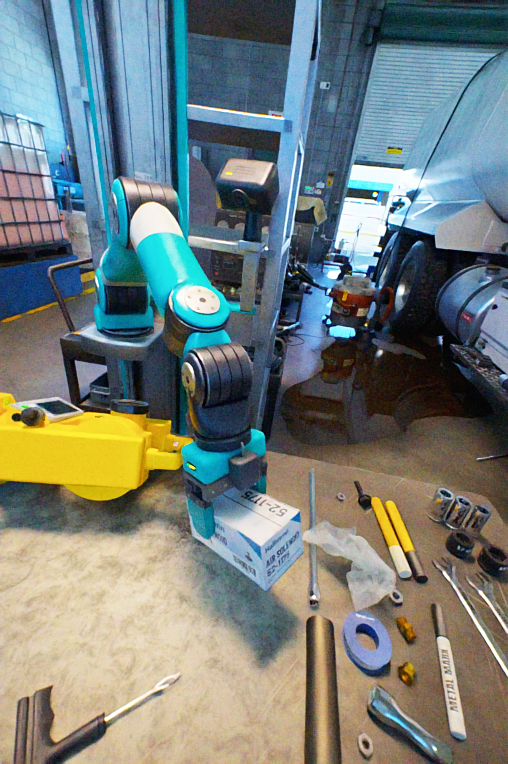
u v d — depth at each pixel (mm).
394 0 6433
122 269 653
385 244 5848
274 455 708
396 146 7244
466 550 543
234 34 994
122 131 828
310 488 624
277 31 939
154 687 369
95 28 728
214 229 1139
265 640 420
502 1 6224
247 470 386
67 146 8017
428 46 6571
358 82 6950
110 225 896
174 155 824
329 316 3960
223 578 476
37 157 3293
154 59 761
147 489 594
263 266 2917
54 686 370
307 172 7710
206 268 1975
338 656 417
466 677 419
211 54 7106
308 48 719
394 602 473
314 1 691
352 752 353
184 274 407
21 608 426
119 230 509
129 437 490
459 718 377
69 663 386
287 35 953
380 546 551
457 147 3469
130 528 527
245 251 843
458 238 3399
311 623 417
